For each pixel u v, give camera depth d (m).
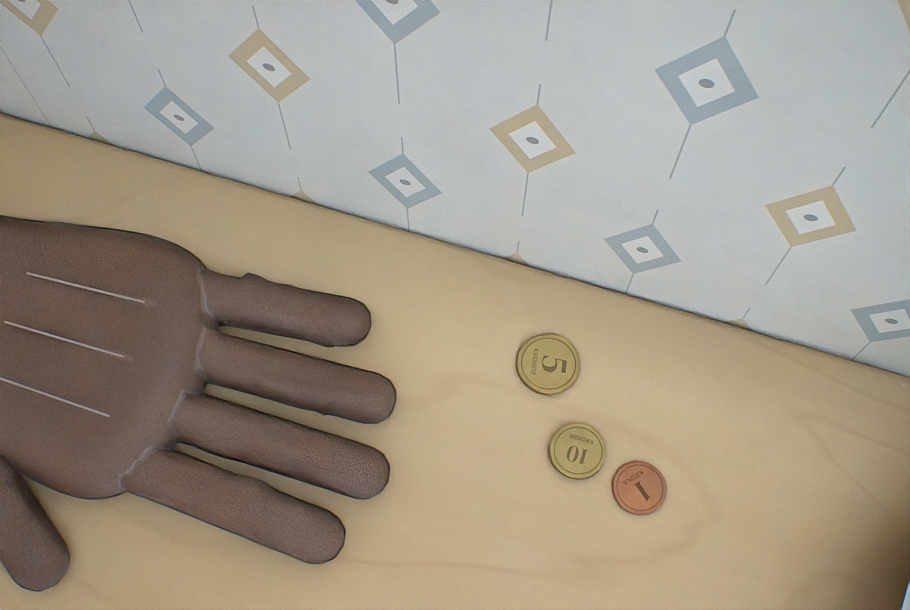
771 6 0.274
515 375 0.436
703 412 0.431
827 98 0.300
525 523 0.417
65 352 0.422
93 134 0.473
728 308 0.435
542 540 0.414
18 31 0.410
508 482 0.422
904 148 0.309
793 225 0.364
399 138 0.394
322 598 0.408
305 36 0.352
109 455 0.409
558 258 0.442
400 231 0.458
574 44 0.313
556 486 0.421
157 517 0.418
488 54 0.330
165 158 0.473
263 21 0.352
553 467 0.424
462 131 0.376
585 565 0.411
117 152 0.471
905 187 0.326
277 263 0.453
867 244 0.361
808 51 0.285
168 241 0.449
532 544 0.414
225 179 0.467
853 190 0.336
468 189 0.412
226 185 0.465
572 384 0.434
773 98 0.307
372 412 0.421
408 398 0.433
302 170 0.442
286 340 0.442
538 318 0.444
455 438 0.428
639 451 0.426
